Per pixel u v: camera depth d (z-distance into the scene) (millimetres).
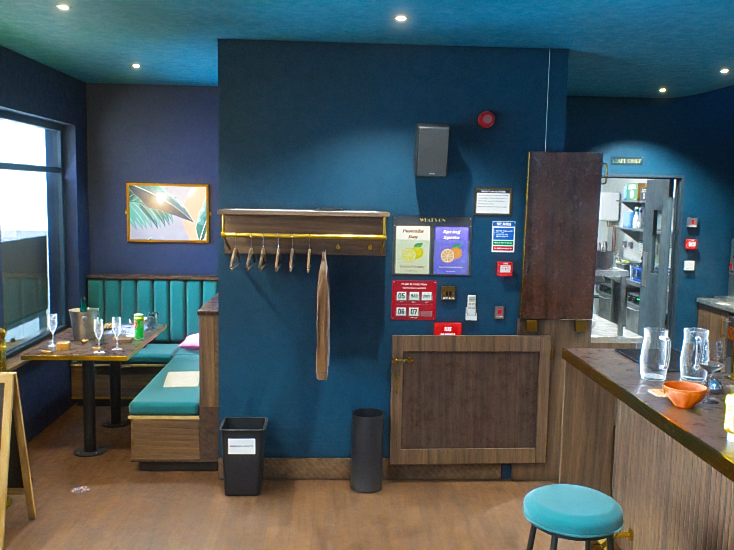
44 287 6038
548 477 4896
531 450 4832
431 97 4618
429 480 4858
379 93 4600
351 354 4773
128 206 6689
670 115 6862
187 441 4895
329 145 4620
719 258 7035
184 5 3714
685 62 5012
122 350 5091
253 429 4495
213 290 6689
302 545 3936
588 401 3737
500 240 4736
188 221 6739
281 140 4602
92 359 4915
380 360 4787
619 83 5995
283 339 4740
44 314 6046
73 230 6417
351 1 3569
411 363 4708
